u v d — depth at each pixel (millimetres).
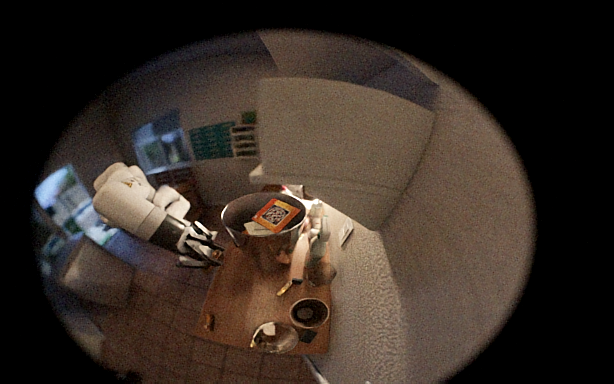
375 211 217
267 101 96
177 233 206
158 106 762
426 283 106
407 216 167
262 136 138
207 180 1961
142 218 155
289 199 451
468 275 54
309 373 563
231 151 1519
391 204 198
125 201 130
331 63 84
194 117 1059
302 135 133
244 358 686
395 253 186
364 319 205
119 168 194
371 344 141
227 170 1798
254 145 1452
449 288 71
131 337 530
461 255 69
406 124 87
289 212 425
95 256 645
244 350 755
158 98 638
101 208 101
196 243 261
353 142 130
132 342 482
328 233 366
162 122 1034
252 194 449
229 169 1782
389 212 213
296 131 129
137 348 447
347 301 313
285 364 654
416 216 147
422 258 126
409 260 150
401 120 85
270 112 109
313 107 99
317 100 90
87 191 886
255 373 559
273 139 141
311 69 127
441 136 69
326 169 169
